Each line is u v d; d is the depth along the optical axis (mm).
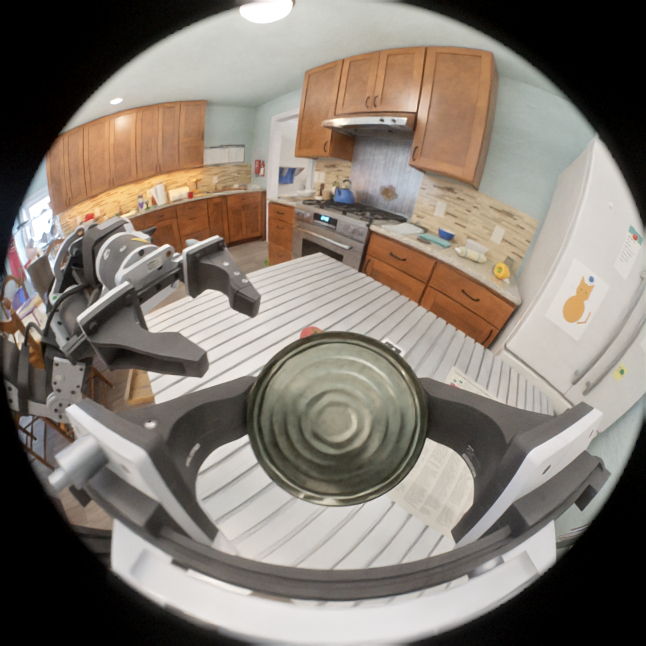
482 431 52
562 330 469
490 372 530
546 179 575
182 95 944
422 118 768
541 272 588
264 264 2534
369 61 642
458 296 952
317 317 624
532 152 546
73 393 103
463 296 930
